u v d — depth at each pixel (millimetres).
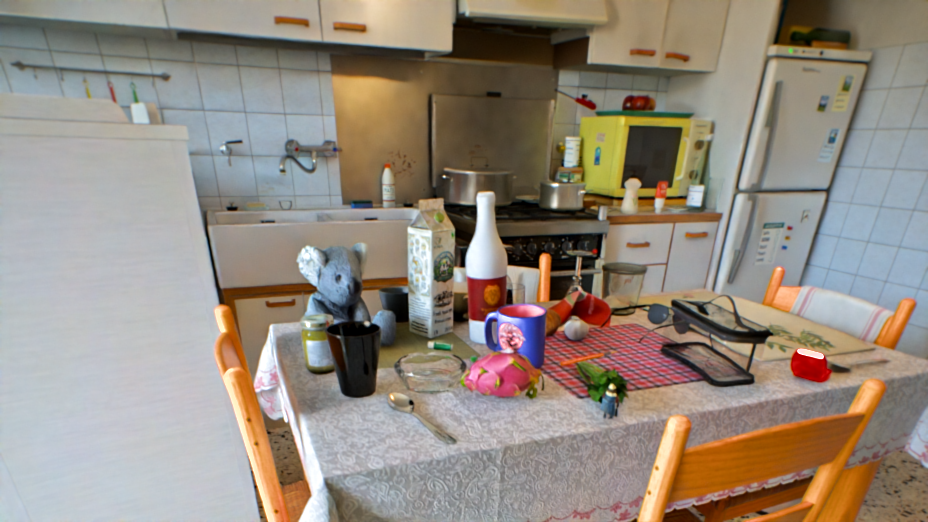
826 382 1050
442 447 801
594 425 871
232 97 2233
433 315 1194
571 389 993
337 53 2289
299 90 2300
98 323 1338
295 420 1000
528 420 885
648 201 2659
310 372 1036
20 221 1189
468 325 1312
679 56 2440
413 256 1158
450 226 1147
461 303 1283
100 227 1263
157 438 1521
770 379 1061
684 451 726
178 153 1282
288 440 2448
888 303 2653
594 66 2467
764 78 2397
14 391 1307
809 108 2503
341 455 776
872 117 2593
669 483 742
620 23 2319
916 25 2398
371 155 2502
